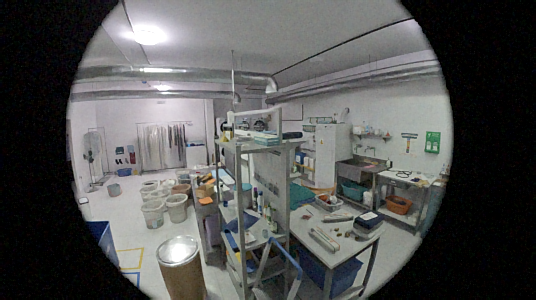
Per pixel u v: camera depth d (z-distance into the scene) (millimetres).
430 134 2427
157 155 5816
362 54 2891
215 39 2304
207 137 6840
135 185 4753
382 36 2128
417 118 2619
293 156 5458
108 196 3904
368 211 1428
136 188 4532
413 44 2214
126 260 1942
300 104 5541
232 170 3139
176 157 6679
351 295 1329
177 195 3247
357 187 3603
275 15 1766
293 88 5815
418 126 2613
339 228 1443
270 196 1672
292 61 3373
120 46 2159
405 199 2725
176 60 3030
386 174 2714
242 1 1509
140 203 3667
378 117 3290
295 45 2591
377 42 2341
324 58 3185
